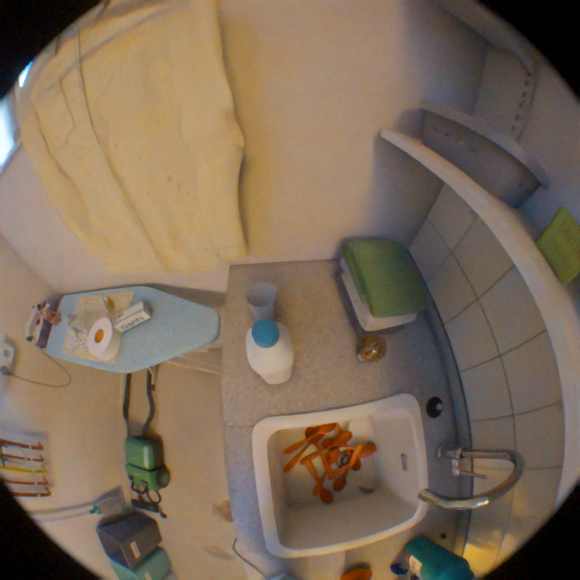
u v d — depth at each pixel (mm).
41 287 461
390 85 202
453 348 411
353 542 174
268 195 427
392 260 435
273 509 248
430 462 287
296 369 447
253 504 255
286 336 291
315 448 508
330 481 436
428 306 520
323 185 415
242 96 229
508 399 198
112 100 100
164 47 71
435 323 487
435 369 432
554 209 98
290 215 484
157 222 310
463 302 381
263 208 457
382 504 306
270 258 617
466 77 120
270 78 204
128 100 114
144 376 1171
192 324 523
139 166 209
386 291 388
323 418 376
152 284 656
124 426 872
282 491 393
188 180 261
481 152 127
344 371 444
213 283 697
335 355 467
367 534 190
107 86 78
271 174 382
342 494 402
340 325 512
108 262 362
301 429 546
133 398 1059
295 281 588
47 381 399
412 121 262
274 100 243
